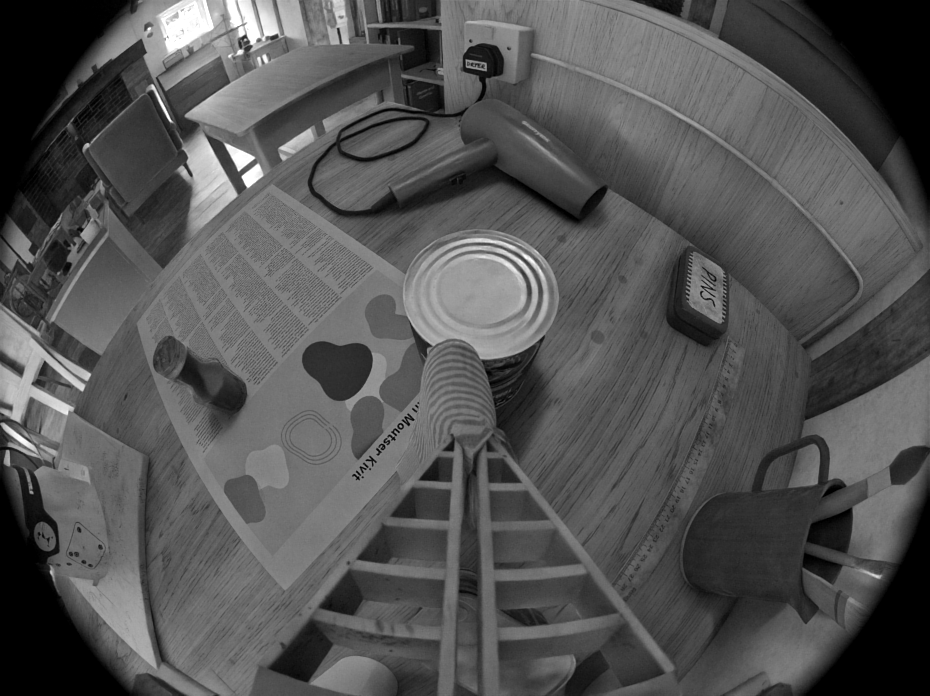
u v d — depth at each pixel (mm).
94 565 133
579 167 316
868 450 124
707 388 279
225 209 391
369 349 295
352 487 246
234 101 884
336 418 269
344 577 57
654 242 354
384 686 148
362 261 336
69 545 104
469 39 312
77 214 1048
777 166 212
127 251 778
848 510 93
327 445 260
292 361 290
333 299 317
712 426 261
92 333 713
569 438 264
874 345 156
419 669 179
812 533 125
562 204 343
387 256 339
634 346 297
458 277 193
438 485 89
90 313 675
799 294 288
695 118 253
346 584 58
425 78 1373
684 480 242
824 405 225
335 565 218
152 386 275
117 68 971
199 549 207
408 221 359
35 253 814
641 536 226
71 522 123
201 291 328
